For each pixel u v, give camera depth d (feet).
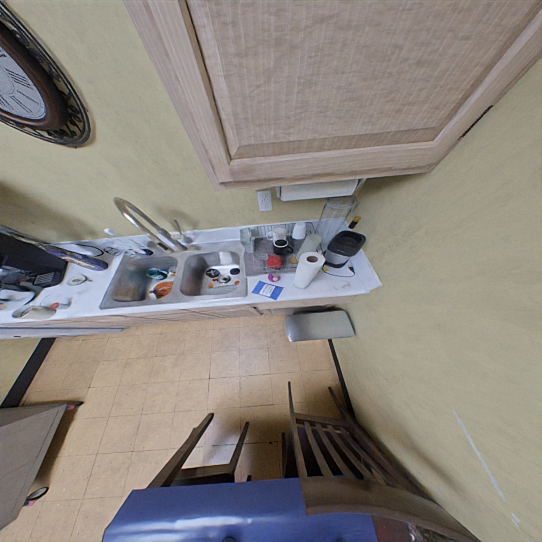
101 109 1.245
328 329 2.851
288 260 2.680
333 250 2.101
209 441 3.681
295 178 1.230
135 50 1.003
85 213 2.223
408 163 1.134
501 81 0.766
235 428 3.774
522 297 0.895
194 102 0.754
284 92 0.747
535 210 0.810
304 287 2.320
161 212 2.313
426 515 1.156
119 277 2.708
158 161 1.643
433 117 0.885
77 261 2.437
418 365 1.660
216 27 0.575
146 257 2.906
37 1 0.839
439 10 0.576
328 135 0.930
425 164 1.159
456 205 1.136
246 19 0.565
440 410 1.488
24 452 3.176
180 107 0.799
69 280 2.691
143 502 1.793
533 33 0.639
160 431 3.820
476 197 1.025
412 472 1.982
